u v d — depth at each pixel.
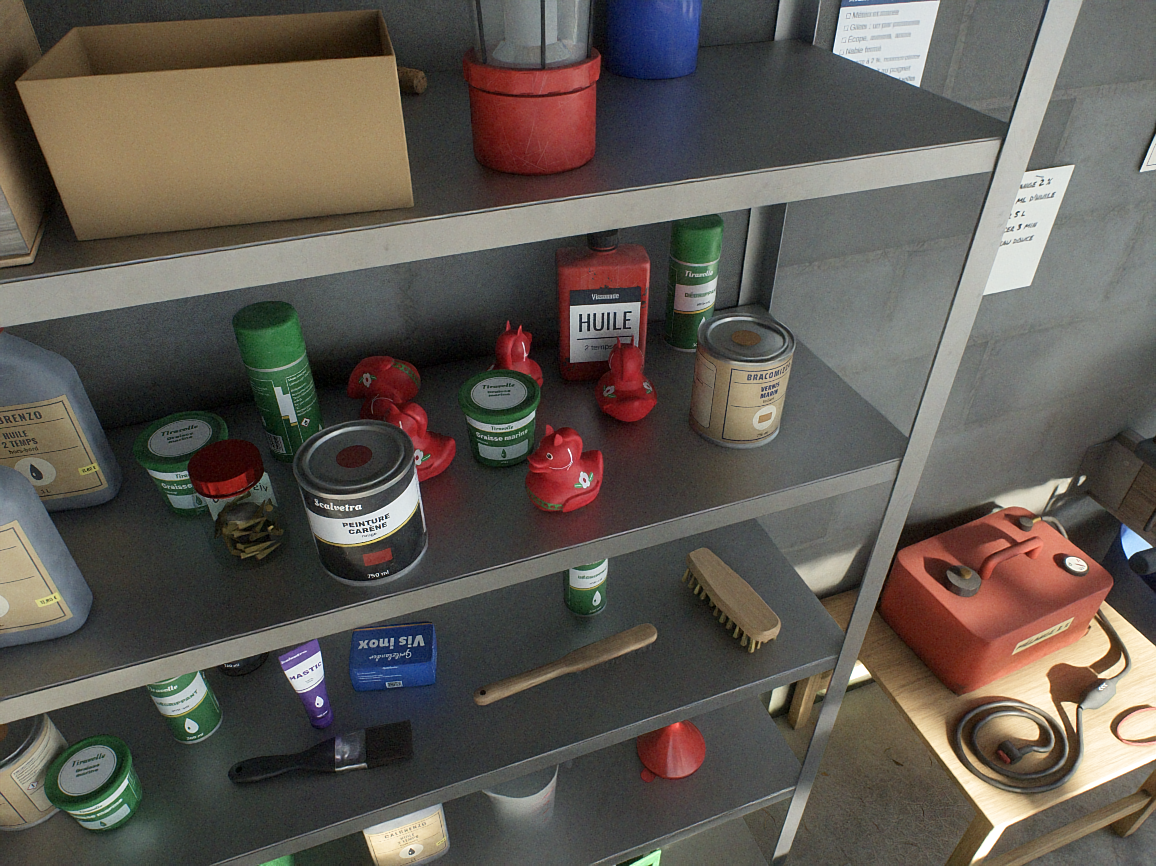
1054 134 1.218
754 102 0.769
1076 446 1.773
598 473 0.846
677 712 1.074
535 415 0.894
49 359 0.772
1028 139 0.701
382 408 0.932
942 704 1.543
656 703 1.079
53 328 0.877
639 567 1.270
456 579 0.778
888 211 1.193
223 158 0.520
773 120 0.726
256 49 0.616
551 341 1.118
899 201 1.189
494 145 0.610
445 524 0.834
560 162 0.614
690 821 1.317
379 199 0.561
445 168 0.631
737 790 1.358
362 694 1.090
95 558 0.796
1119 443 1.801
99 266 0.502
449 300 1.026
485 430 0.869
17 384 0.752
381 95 0.521
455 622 1.185
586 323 0.981
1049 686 1.573
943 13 1.032
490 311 1.057
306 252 0.541
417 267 0.985
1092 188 1.316
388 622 1.185
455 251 0.578
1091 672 1.598
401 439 0.762
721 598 1.160
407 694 1.090
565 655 1.097
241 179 0.530
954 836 1.791
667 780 1.372
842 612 1.719
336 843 1.288
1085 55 1.151
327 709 1.036
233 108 0.504
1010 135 0.691
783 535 1.579
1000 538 1.654
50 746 0.934
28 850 0.925
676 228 1.001
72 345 0.894
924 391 0.857
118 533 0.823
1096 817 1.651
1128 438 1.783
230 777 0.984
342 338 1.005
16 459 0.795
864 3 0.982
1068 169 1.264
